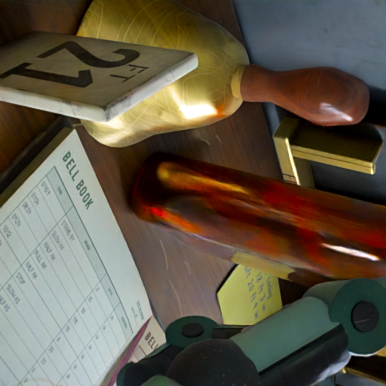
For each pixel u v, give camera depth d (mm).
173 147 432
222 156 482
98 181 382
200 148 457
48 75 267
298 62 470
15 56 290
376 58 432
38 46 298
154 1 352
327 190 529
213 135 467
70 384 385
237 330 157
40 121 337
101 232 377
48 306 355
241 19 468
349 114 308
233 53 339
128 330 424
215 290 514
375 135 459
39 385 362
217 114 345
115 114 242
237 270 532
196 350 124
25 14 314
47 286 351
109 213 379
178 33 337
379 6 401
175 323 162
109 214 379
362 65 442
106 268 387
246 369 121
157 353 153
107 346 407
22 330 342
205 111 342
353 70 450
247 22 467
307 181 517
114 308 403
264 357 124
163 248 448
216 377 119
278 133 481
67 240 356
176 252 461
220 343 125
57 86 257
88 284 378
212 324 161
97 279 383
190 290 486
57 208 345
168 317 470
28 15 316
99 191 369
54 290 356
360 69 446
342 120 312
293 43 460
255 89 332
